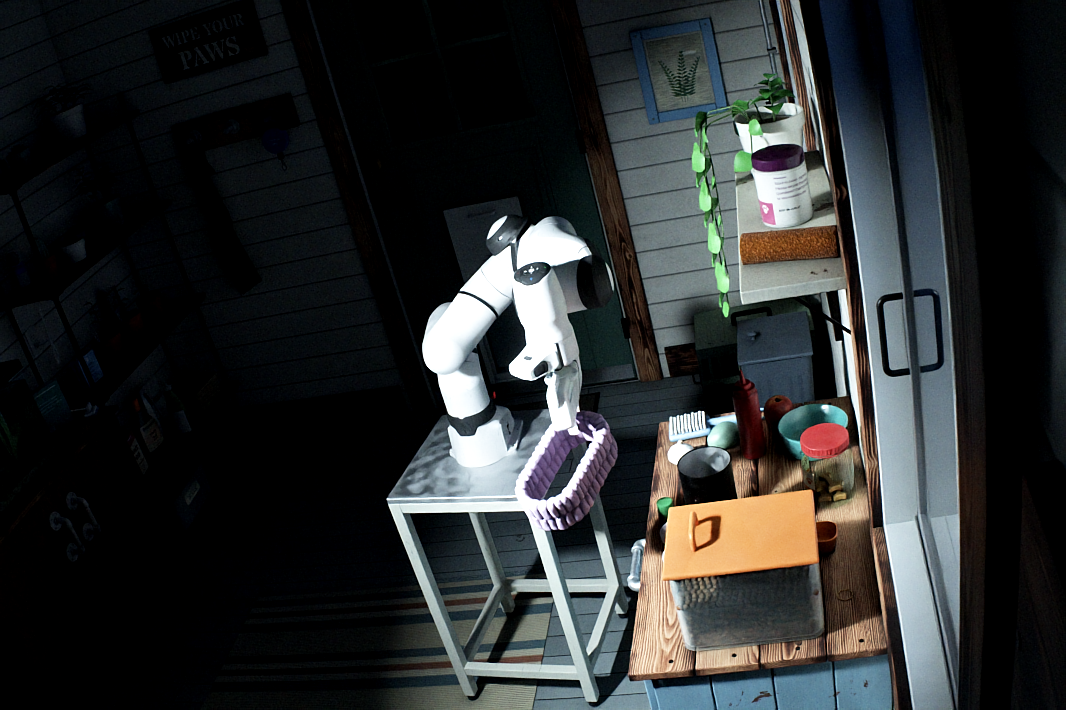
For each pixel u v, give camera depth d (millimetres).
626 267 4074
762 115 1874
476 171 4015
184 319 4574
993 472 410
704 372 4034
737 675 1699
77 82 4103
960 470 494
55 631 3039
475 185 4043
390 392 4544
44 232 3900
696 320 4006
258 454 4586
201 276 4451
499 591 3076
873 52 1201
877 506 1555
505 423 2643
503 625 3133
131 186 4298
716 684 1717
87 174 4223
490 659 3004
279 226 4269
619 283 4111
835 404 2303
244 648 3315
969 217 374
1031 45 296
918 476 1469
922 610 1361
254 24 3850
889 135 1246
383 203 4084
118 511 3492
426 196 4099
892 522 1550
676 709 1761
